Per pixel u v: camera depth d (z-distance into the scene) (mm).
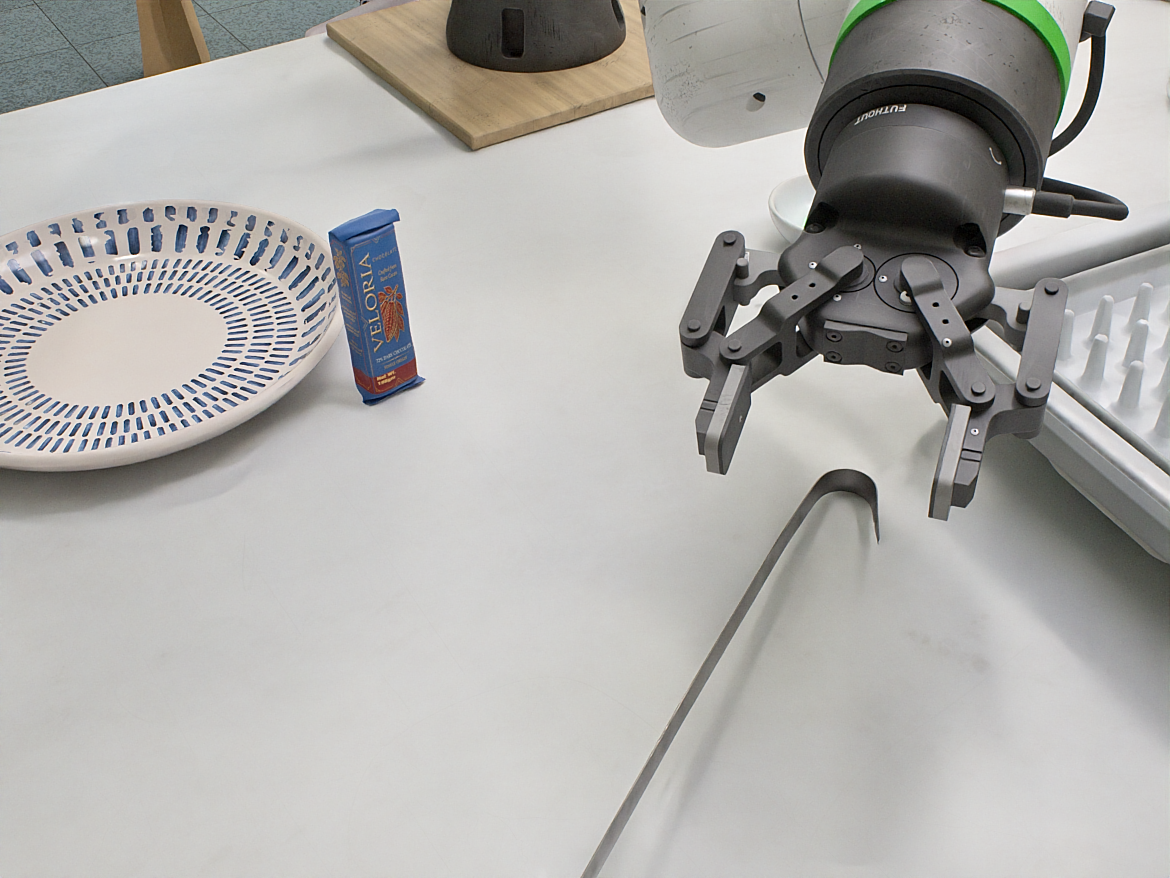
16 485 735
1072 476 665
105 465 709
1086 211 539
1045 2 563
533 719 597
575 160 1011
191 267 889
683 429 754
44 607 661
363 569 675
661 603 650
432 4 1231
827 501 704
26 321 844
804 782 566
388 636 639
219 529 701
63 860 548
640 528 692
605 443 747
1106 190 950
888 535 682
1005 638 625
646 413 767
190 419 760
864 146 532
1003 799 556
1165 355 722
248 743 592
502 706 603
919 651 621
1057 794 558
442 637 637
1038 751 575
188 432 711
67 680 623
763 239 913
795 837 545
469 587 662
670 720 556
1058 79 566
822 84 661
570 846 545
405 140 1046
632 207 953
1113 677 605
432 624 644
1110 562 662
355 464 739
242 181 1002
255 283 871
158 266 892
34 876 542
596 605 650
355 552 685
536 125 1046
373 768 579
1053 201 539
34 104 2875
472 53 1116
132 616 654
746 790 564
